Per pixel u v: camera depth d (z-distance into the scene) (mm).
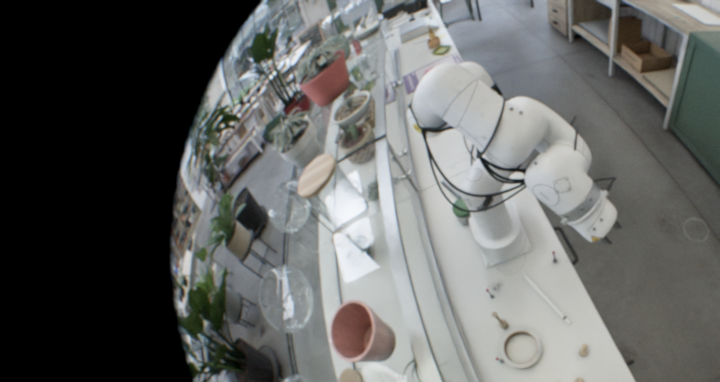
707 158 1938
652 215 1933
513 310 779
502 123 410
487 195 515
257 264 1860
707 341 1589
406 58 1389
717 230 1880
